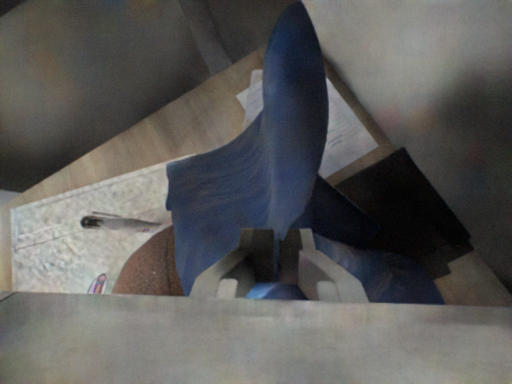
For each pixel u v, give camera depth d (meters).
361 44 0.290
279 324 0.053
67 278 0.336
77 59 0.322
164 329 0.053
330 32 0.333
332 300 0.067
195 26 0.932
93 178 0.365
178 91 0.460
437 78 0.223
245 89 0.358
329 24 0.326
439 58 0.211
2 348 0.050
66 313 0.057
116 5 0.293
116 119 0.443
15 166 0.419
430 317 0.053
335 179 0.315
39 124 0.375
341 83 0.339
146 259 0.177
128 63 0.363
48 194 0.371
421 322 0.052
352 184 0.304
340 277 0.075
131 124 0.472
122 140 0.371
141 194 0.344
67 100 0.364
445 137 0.251
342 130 0.326
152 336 0.051
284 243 0.094
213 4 0.874
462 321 0.052
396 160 0.301
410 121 0.285
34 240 0.354
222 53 1.110
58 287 0.335
